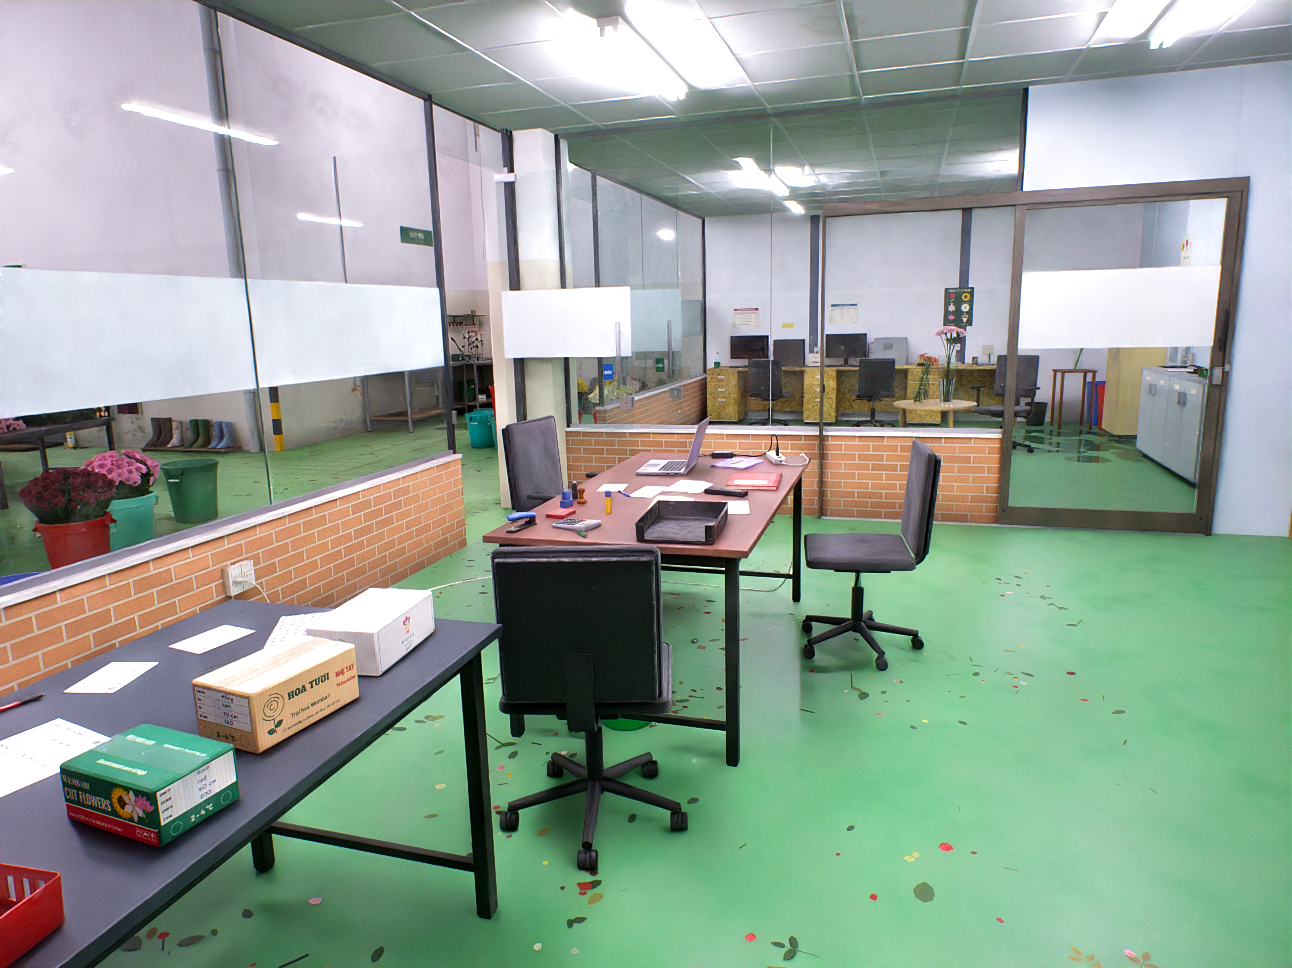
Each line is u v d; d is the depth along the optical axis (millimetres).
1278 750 2783
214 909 2161
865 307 11328
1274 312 5090
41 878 1029
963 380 11034
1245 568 4688
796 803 2558
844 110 5624
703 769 2764
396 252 12304
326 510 4228
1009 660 3552
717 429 6306
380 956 1983
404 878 2261
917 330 11186
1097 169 5223
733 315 11872
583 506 3245
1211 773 2658
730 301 11854
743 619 4115
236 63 9318
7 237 10800
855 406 11511
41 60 10105
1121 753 2792
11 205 10678
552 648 2154
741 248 11669
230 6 3576
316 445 10556
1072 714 3067
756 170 8044
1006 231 10644
